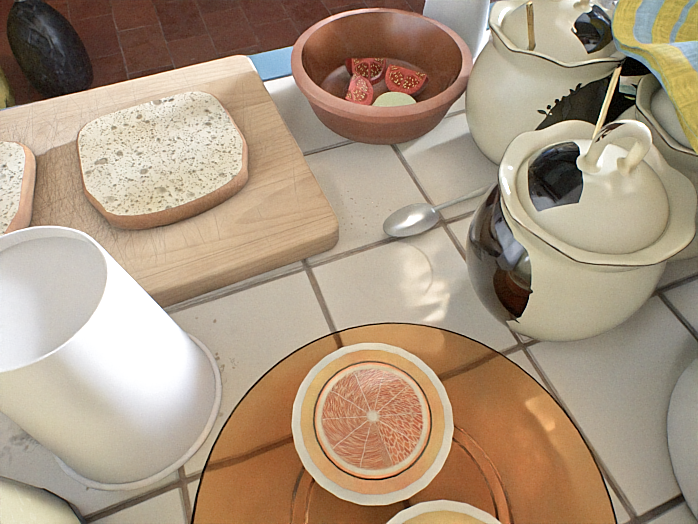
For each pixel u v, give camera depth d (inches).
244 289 12.21
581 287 8.80
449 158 14.78
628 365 11.08
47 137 13.95
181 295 11.58
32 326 6.73
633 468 9.84
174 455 9.52
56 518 7.85
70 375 6.63
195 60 75.74
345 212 13.54
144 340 7.69
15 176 12.41
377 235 13.10
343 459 8.38
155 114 13.81
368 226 13.27
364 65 15.89
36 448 9.94
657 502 9.49
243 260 11.64
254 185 12.99
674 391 10.13
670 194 9.12
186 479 9.72
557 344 11.35
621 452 10.01
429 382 9.15
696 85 9.20
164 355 8.30
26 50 63.32
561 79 11.47
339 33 16.15
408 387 9.11
